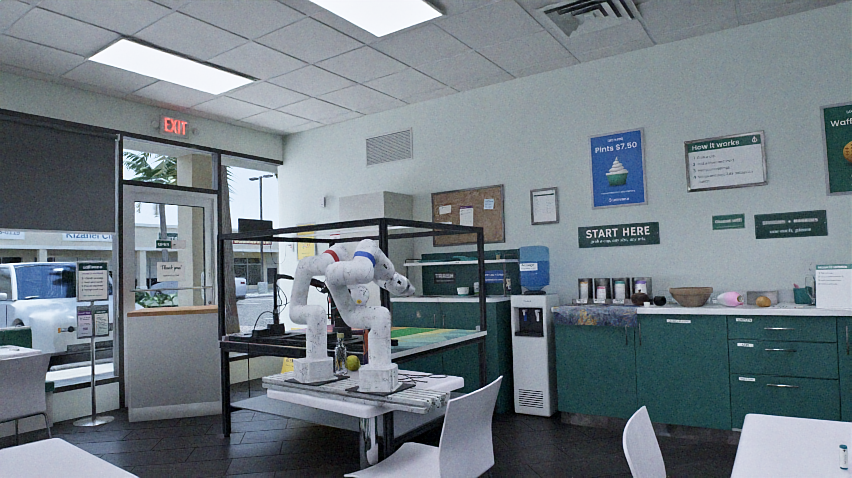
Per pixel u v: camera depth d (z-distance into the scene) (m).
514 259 4.783
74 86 4.702
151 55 4.078
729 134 3.953
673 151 4.174
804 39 3.689
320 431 4.073
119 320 4.967
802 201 3.683
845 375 3.067
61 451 1.376
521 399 4.346
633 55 4.360
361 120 6.018
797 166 3.704
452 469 1.817
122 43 3.841
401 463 2.103
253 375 6.200
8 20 3.435
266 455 3.555
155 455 3.592
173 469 3.322
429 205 5.471
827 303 3.197
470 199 5.184
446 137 5.373
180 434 4.070
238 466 3.357
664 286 4.190
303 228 3.542
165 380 4.539
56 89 4.613
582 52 4.385
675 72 4.175
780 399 3.251
